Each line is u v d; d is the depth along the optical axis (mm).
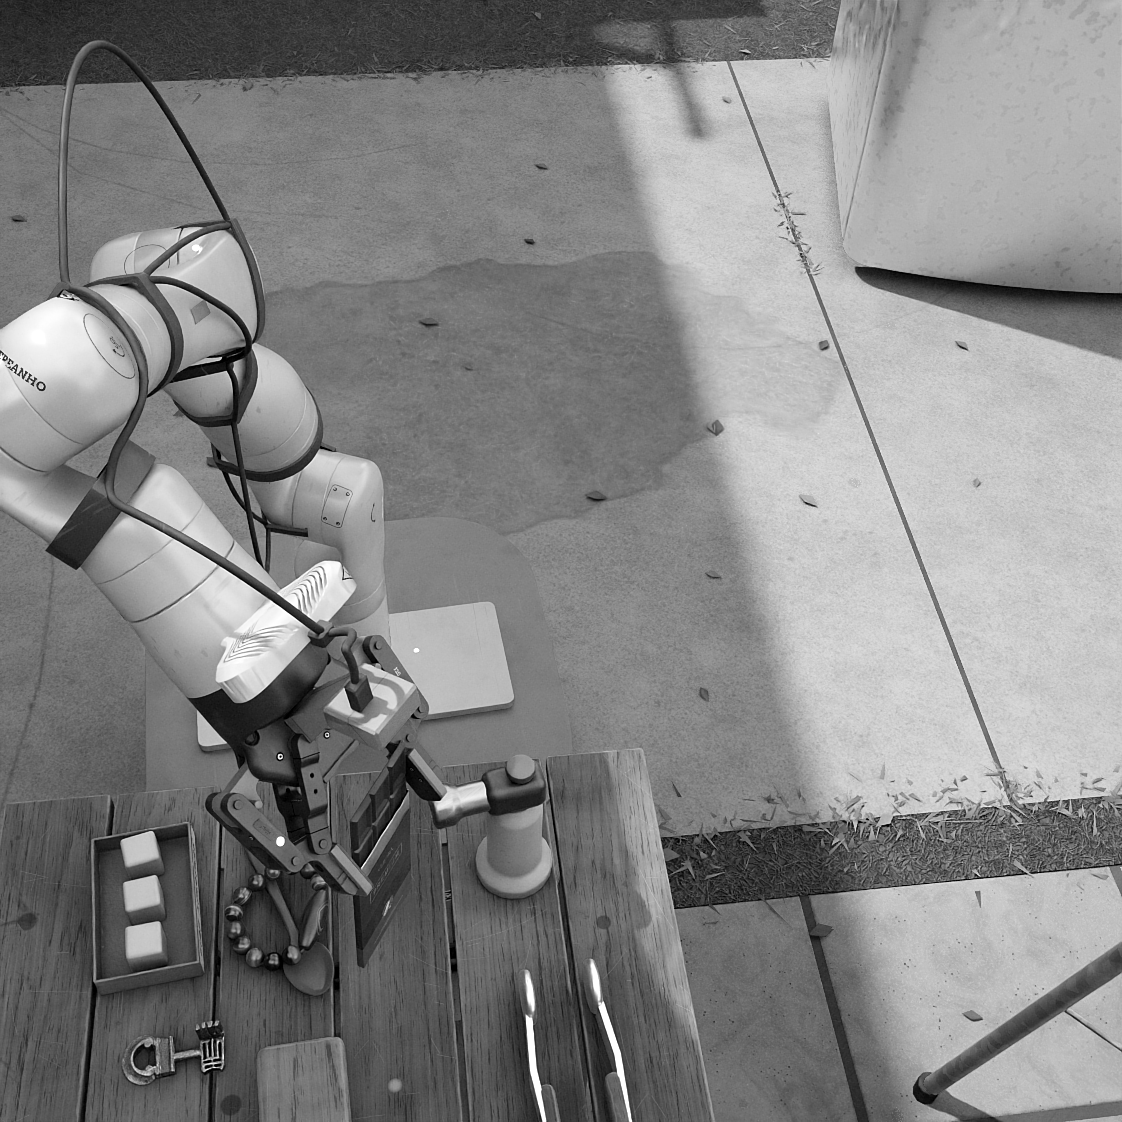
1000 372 2464
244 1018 1026
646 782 1168
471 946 1069
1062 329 2548
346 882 793
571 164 2842
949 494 2265
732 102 3014
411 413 2349
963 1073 1529
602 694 1985
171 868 1100
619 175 2822
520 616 1688
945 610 2105
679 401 2389
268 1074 950
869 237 2543
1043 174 2383
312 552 1459
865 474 2289
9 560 2112
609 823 1142
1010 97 2290
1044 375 2463
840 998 1701
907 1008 1696
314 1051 960
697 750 1928
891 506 2243
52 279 2550
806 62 3132
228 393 1108
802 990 1707
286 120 2914
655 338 2495
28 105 2921
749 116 2981
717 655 2036
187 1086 993
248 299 975
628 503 2229
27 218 2667
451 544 1760
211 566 726
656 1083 1004
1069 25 2188
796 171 2851
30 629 2028
